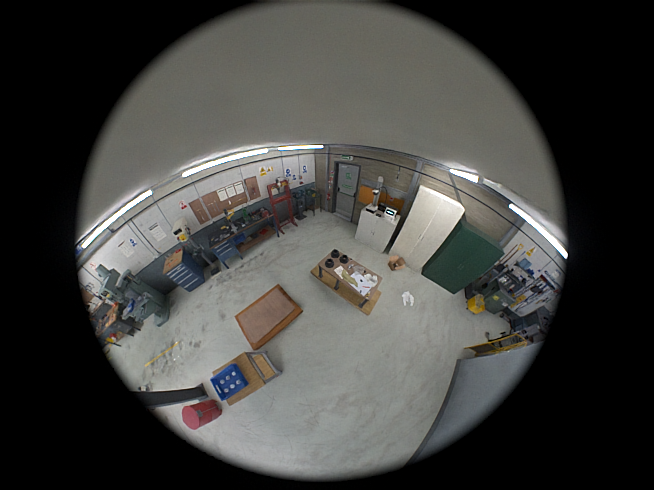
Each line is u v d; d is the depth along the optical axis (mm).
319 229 4045
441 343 1248
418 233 2246
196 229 2153
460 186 1499
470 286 1791
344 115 301
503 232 973
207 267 2682
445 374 755
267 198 3450
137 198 476
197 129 170
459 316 1522
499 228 1041
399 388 867
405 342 1481
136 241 912
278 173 3288
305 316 2018
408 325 1719
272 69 65
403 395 749
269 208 3682
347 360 1395
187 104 61
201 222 2188
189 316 1561
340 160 3341
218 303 1985
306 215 4728
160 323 1064
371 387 986
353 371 1240
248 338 1487
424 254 2324
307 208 4758
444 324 1519
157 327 999
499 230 1047
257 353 1141
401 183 2513
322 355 1478
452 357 942
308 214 4786
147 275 1212
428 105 103
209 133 246
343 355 1467
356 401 832
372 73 72
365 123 376
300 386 1055
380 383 1013
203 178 1796
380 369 1203
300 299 2283
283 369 1254
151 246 1258
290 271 2802
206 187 1976
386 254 3192
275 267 2873
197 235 2222
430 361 1066
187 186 1618
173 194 1431
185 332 1264
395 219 2708
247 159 2422
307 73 84
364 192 3391
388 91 108
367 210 2904
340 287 2392
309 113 287
